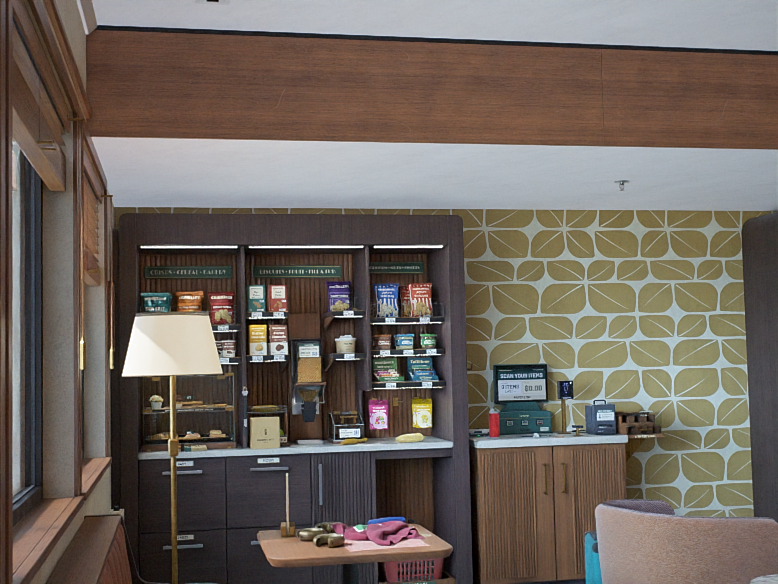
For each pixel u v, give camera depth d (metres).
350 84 4.533
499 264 6.719
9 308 2.178
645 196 6.343
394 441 6.160
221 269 6.336
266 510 5.828
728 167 5.427
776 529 4.166
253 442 5.823
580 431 6.649
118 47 4.355
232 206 6.369
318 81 4.507
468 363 6.637
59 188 3.632
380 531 3.732
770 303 6.718
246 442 5.895
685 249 6.972
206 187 5.674
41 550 2.576
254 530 5.808
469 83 4.637
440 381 6.155
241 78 4.445
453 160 5.070
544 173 5.481
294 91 4.485
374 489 5.948
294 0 4.118
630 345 6.854
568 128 4.712
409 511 6.473
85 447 5.251
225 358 5.927
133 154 4.756
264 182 5.560
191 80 4.404
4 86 2.142
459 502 6.004
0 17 2.111
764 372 6.794
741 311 7.020
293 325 6.339
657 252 6.932
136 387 5.703
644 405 6.845
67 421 3.664
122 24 4.359
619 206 6.738
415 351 6.140
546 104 4.700
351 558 3.492
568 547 6.140
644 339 6.875
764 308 6.787
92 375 5.280
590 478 6.186
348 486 5.923
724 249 7.026
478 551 6.073
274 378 6.366
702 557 4.062
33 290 3.623
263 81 4.462
